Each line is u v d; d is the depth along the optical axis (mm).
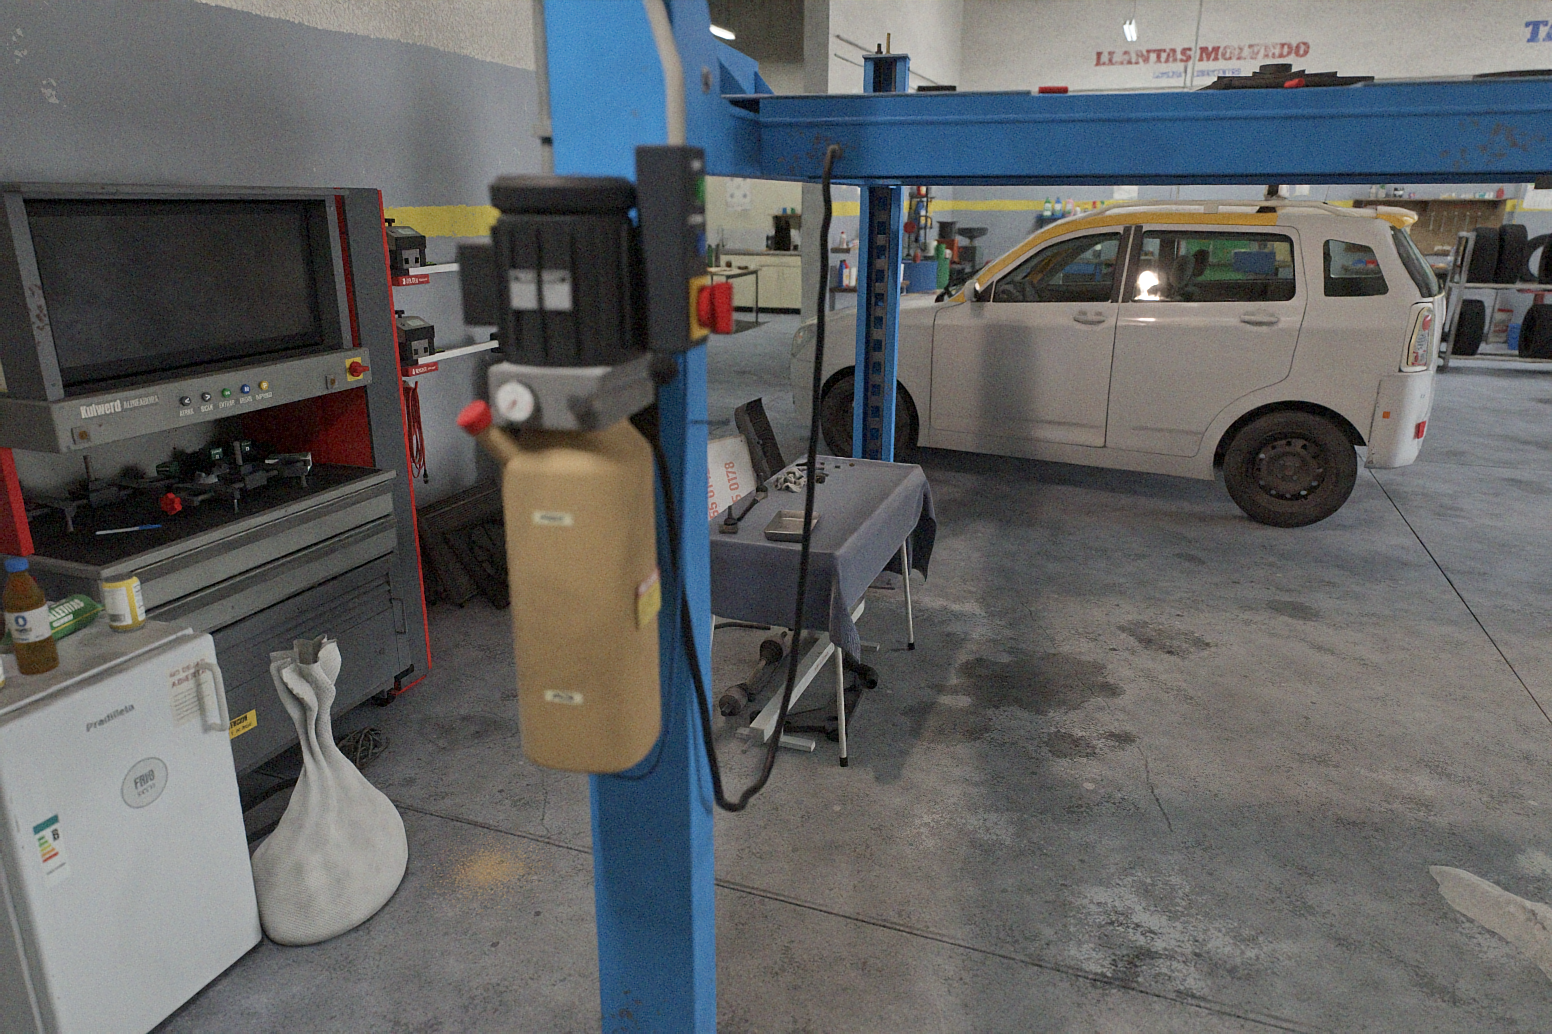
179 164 3235
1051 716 3466
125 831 2013
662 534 1503
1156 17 13010
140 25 3074
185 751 2120
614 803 1661
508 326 1211
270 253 2954
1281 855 2746
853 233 10155
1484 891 2574
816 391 1887
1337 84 3016
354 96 3878
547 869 2671
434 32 4248
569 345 1187
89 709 1915
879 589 4579
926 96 1827
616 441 1257
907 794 3010
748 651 3949
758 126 1918
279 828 2405
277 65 3540
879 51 4136
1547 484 6300
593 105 1345
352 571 3206
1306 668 3832
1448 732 3384
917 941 2419
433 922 2478
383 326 3312
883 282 4496
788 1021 2185
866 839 2799
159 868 2095
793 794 3007
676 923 1704
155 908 2097
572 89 1344
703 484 1576
